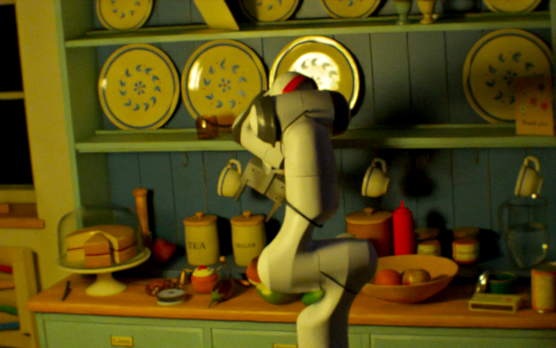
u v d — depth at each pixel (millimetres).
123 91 3809
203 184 3811
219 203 3807
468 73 3456
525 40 3400
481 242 3574
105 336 3508
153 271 3700
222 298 3412
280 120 2720
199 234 3689
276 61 3632
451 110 3520
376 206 3651
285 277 2673
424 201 3602
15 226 4046
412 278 3267
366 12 3495
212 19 3575
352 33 3361
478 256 3504
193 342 3422
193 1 3696
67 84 3660
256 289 3364
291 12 3564
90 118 3794
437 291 3244
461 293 3331
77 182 3718
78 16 3719
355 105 3607
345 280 2678
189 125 3784
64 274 4051
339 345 2716
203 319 3398
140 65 3783
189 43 3728
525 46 3406
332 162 2683
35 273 4086
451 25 3270
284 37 3631
